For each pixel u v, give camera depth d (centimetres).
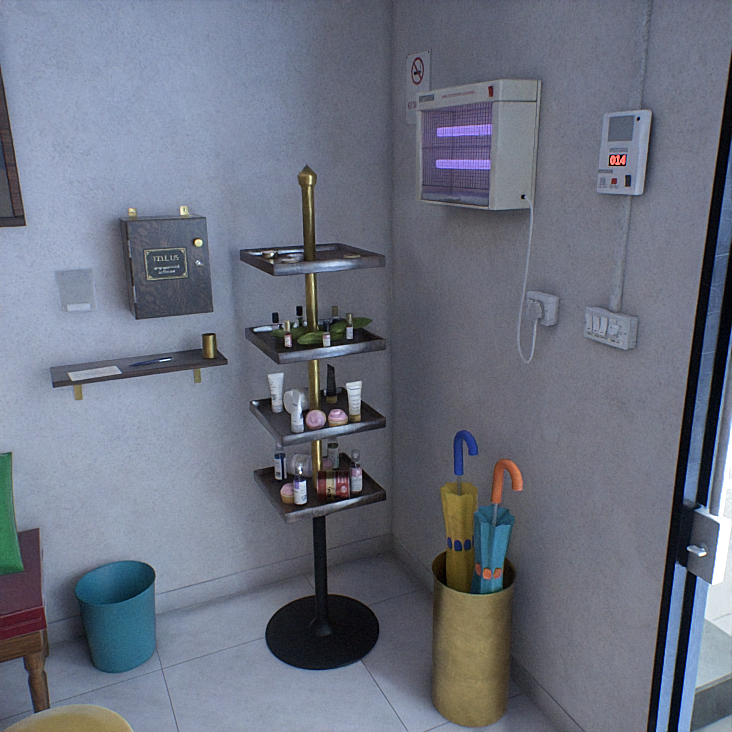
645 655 170.0
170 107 217.1
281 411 228.3
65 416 227.3
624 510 169.5
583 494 182.1
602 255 164.8
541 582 204.0
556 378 185.6
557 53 169.9
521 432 202.9
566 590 194.0
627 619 173.8
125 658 229.0
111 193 216.2
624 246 157.3
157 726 208.9
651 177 149.3
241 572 269.2
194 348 239.5
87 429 231.3
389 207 257.0
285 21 225.1
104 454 235.7
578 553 187.2
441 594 200.0
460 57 206.2
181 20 212.4
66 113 205.8
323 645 238.6
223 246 234.8
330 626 245.2
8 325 213.5
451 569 208.4
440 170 201.6
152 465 243.8
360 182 249.7
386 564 287.3
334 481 218.0
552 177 176.9
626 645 175.5
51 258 213.8
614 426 168.7
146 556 251.5
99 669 231.2
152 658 236.4
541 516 199.7
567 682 199.4
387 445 283.5
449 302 229.4
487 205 183.0
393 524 293.3
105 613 221.7
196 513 255.4
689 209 141.8
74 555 240.3
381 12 237.5
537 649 210.5
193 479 251.5
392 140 250.1
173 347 236.3
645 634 169.0
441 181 208.2
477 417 223.2
